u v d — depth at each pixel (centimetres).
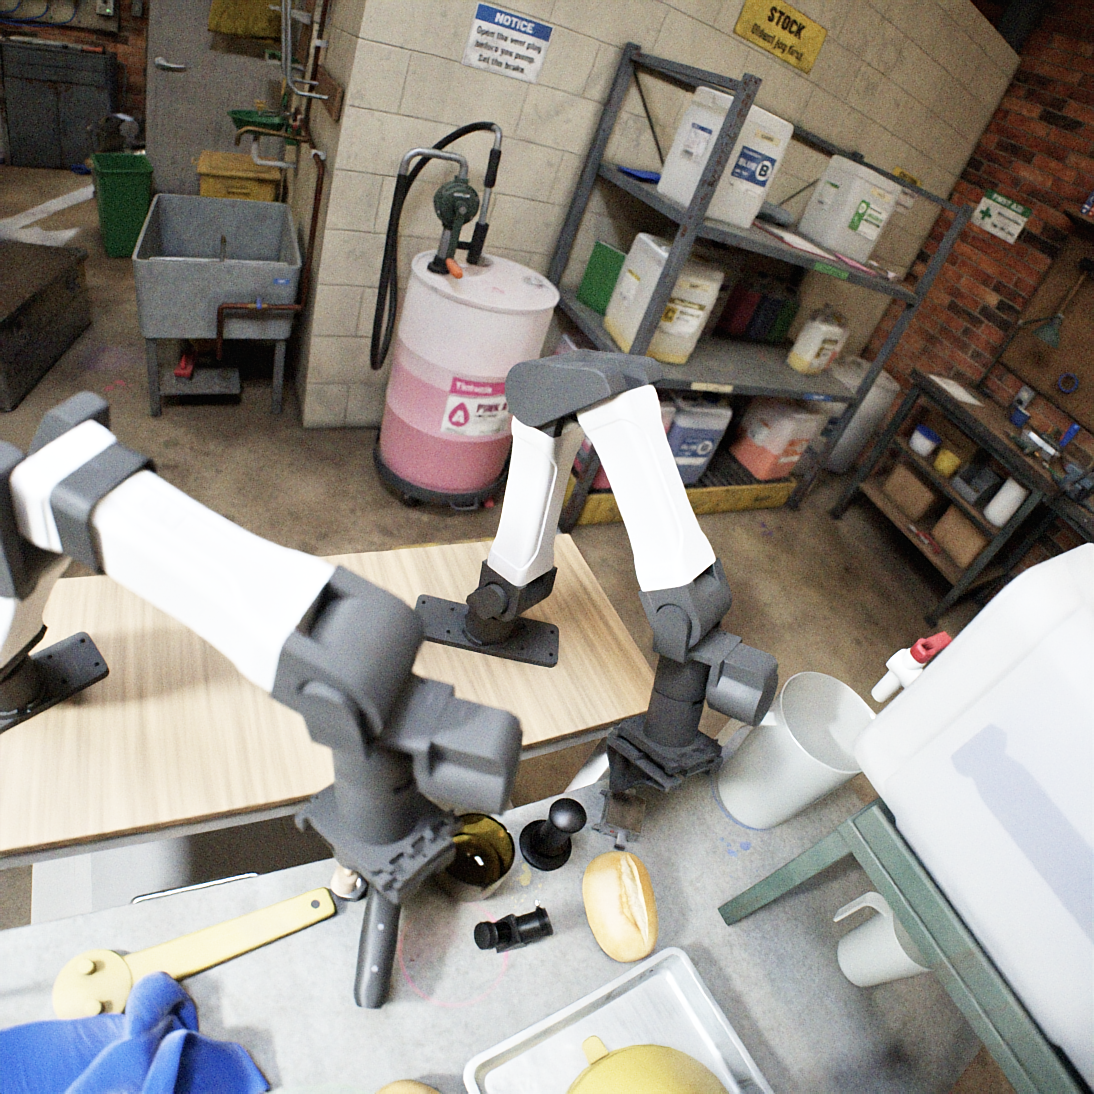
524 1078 45.8
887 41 220.2
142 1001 37.0
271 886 51.9
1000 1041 36.5
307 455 220.5
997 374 295.8
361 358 223.8
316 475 214.2
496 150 159.5
